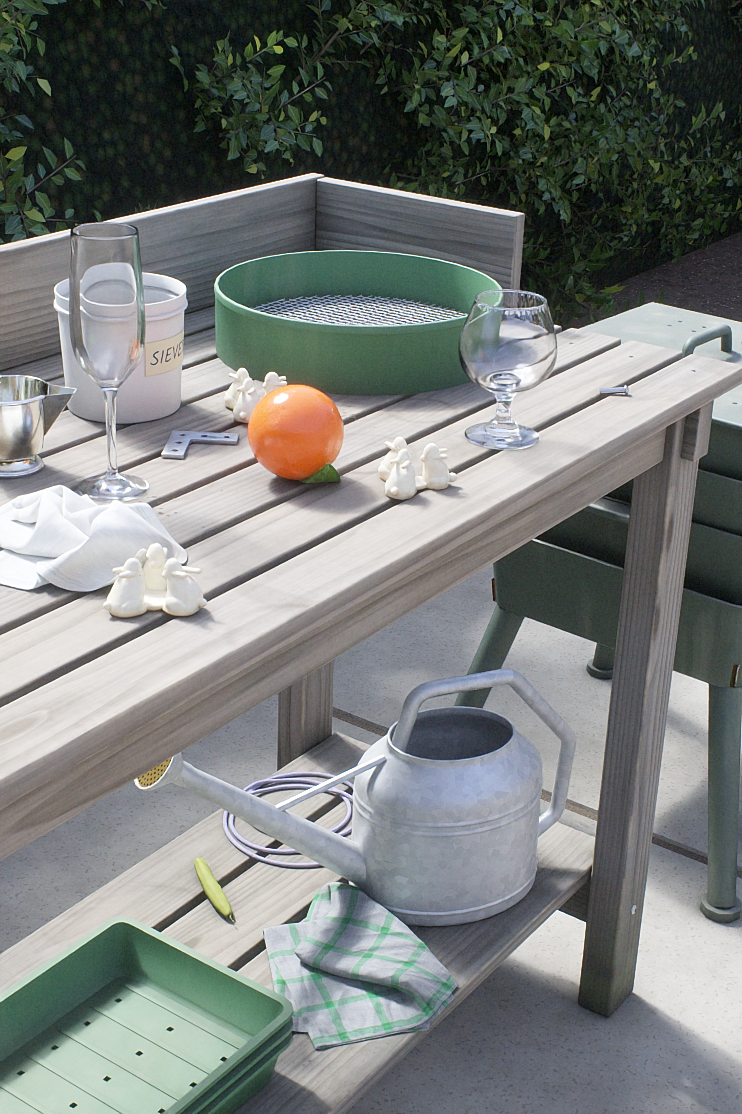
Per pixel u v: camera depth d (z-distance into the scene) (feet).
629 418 5.112
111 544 3.885
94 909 6.059
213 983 5.347
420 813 5.824
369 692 8.981
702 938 7.092
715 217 18.688
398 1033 5.497
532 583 7.532
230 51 10.516
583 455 4.803
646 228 17.182
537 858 6.452
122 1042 5.250
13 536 4.103
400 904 5.991
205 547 4.111
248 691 3.928
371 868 5.999
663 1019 6.602
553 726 6.188
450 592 10.176
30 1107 4.975
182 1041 5.264
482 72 13.381
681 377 5.510
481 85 12.484
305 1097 5.209
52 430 4.842
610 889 6.360
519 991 6.731
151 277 5.075
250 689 3.933
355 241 6.385
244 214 6.108
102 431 4.862
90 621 3.717
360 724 8.696
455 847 5.888
